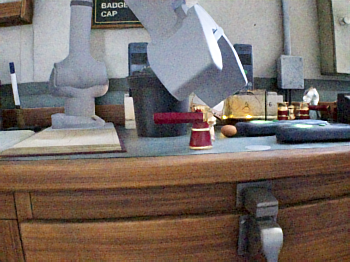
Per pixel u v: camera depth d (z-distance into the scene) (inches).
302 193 14.68
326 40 32.30
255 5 32.37
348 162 14.02
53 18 29.76
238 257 13.90
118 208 13.54
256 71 33.16
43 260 12.71
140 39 31.21
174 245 13.40
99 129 21.99
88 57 25.04
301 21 33.27
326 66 32.89
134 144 17.39
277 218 13.94
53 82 23.99
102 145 14.67
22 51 29.58
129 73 27.09
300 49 33.59
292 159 13.54
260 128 19.43
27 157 13.72
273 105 28.66
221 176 13.17
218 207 14.14
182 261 13.54
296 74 32.18
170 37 14.55
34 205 13.03
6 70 29.66
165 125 19.91
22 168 12.07
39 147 14.08
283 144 16.11
